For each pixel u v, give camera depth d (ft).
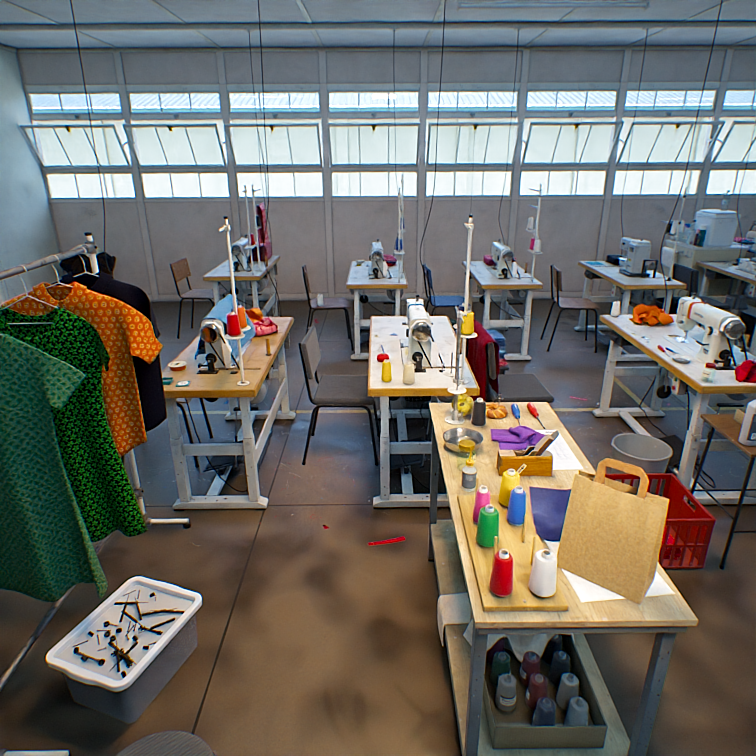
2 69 20.414
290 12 16.164
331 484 10.830
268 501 10.306
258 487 10.038
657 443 10.139
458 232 23.825
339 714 6.358
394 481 10.919
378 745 6.020
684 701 6.487
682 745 6.003
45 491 6.160
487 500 5.146
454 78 21.661
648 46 21.251
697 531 8.296
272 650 7.188
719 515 9.833
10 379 5.582
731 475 11.059
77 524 6.268
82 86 21.638
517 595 4.409
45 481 6.125
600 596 4.470
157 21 17.138
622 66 21.543
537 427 7.269
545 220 23.668
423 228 23.701
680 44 21.141
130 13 16.175
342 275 24.470
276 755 5.925
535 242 15.803
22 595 8.118
